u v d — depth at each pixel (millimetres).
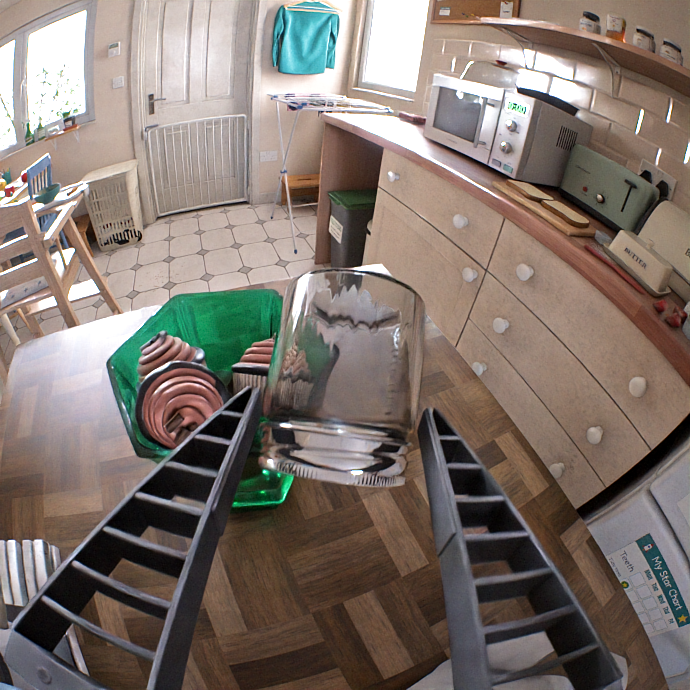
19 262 1889
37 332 1158
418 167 968
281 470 115
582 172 748
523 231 690
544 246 647
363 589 307
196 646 230
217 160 2364
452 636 62
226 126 2196
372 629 273
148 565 68
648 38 339
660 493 374
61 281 859
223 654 231
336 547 341
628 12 382
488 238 798
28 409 388
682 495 327
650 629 300
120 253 2040
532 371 760
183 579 57
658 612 300
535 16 743
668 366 420
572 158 762
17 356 456
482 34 1026
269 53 1828
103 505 324
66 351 487
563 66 781
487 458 439
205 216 2485
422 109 1601
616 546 458
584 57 683
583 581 296
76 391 434
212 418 109
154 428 186
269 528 349
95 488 336
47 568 214
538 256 670
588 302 575
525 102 673
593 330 577
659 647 247
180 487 92
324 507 375
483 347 913
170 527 80
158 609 52
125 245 2106
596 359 581
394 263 1256
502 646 224
